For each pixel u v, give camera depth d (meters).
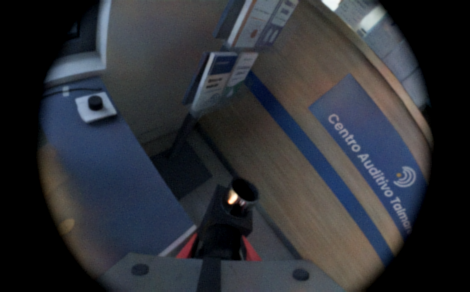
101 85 0.485
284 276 0.059
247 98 0.923
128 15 0.411
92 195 0.345
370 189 0.692
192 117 0.769
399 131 0.555
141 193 0.403
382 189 0.655
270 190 1.068
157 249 0.359
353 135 0.663
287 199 1.009
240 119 1.007
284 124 0.840
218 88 0.591
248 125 0.986
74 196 0.324
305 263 0.069
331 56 0.614
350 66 0.587
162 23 0.504
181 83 0.845
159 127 1.073
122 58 0.513
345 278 0.939
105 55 0.465
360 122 0.630
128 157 0.429
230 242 0.141
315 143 0.781
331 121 0.699
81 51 0.471
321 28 0.596
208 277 0.054
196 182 1.107
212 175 1.215
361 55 0.551
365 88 0.582
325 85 0.667
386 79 0.489
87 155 0.378
